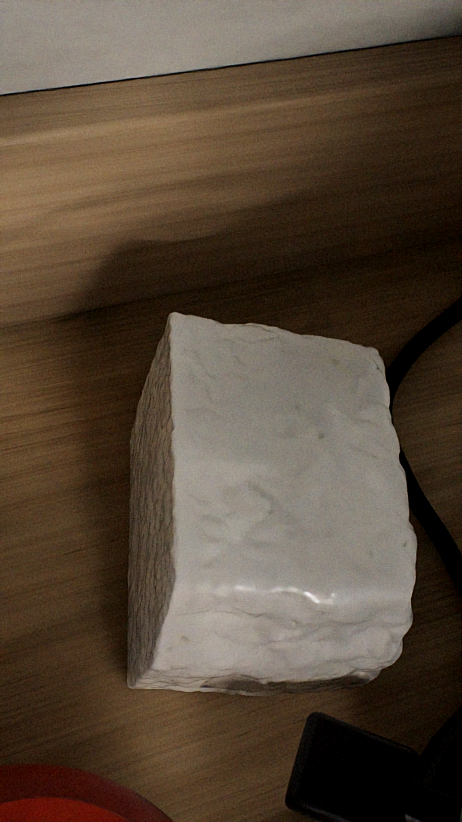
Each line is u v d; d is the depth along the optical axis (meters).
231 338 0.350
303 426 0.335
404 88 0.384
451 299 0.463
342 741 0.323
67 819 0.257
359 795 0.317
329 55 0.382
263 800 0.353
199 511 0.315
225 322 0.436
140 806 0.280
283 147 0.386
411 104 0.392
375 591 0.317
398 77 0.384
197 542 0.310
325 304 0.449
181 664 0.324
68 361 0.414
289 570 0.311
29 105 0.346
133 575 0.365
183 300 0.437
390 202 0.437
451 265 0.472
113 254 0.400
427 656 0.386
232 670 0.331
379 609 0.321
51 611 0.368
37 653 0.361
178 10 0.346
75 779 0.279
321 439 0.335
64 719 0.353
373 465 0.337
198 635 0.316
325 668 0.335
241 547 0.313
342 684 0.356
